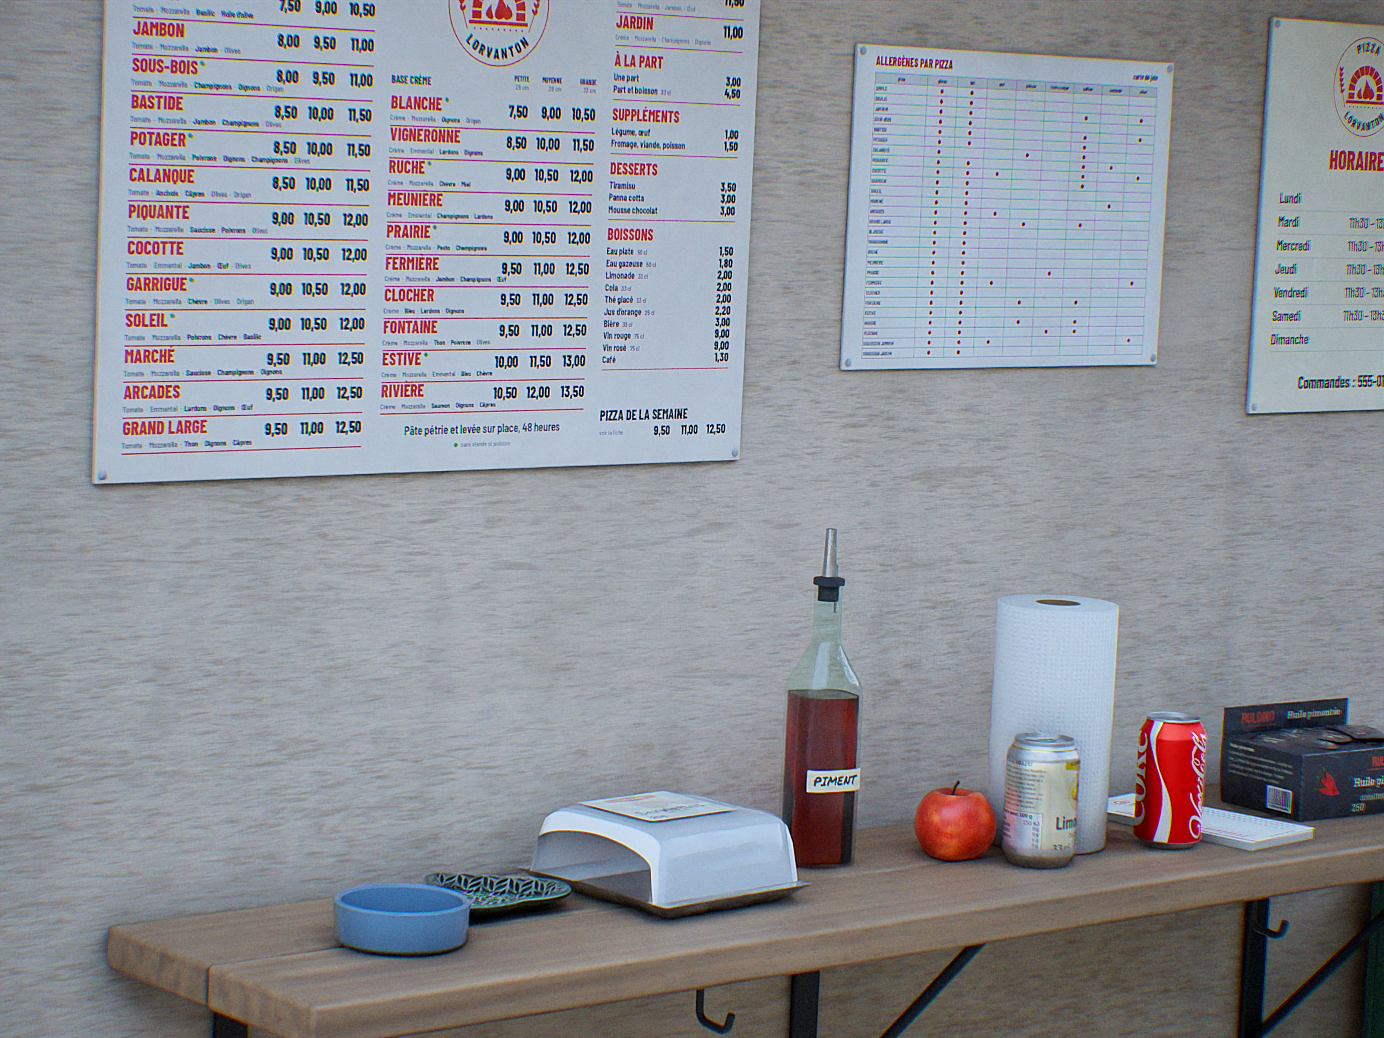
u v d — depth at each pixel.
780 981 3.323
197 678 2.875
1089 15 3.437
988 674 3.452
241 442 2.869
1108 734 3.291
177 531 2.848
